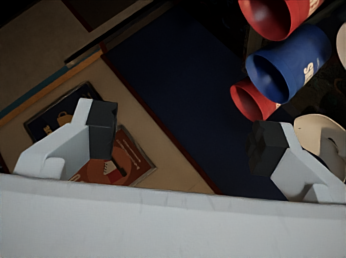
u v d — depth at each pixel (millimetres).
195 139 2322
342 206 91
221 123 2348
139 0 2769
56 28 2765
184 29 2754
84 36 2681
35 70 2601
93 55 2698
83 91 2625
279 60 439
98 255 69
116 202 79
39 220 72
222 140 2292
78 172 2336
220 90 2462
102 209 77
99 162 2346
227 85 2472
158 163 2290
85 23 2732
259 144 124
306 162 113
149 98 2517
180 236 75
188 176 2222
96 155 121
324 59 468
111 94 2586
